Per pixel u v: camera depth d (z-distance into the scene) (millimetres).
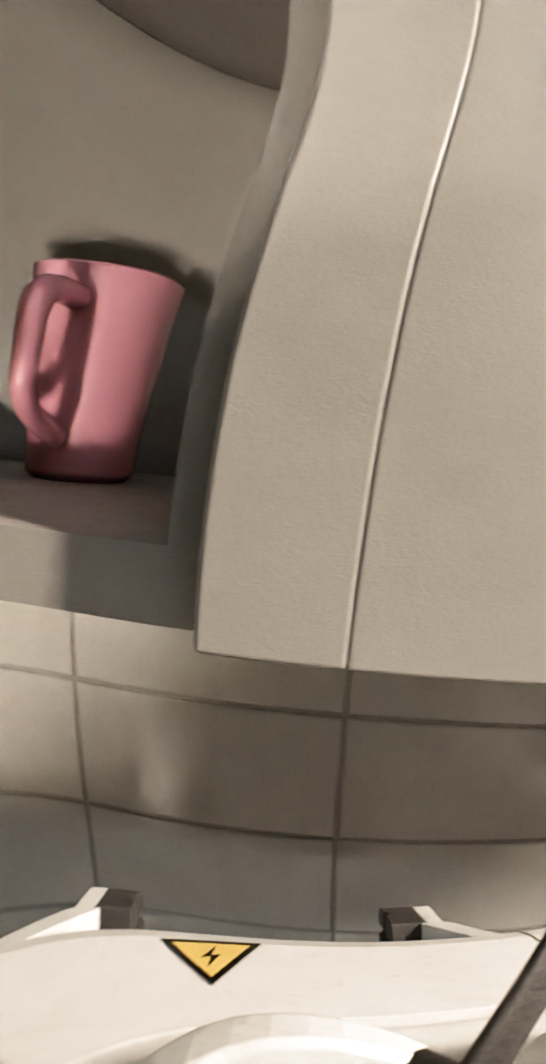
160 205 314
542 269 116
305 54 109
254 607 110
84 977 79
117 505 175
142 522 150
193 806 398
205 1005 76
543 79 106
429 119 101
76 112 292
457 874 474
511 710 460
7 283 295
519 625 127
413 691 435
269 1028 55
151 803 387
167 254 324
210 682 390
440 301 111
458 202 108
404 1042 62
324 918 445
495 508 121
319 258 102
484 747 459
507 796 473
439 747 449
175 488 122
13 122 286
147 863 391
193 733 391
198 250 331
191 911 408
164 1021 71
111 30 292
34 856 361
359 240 104
